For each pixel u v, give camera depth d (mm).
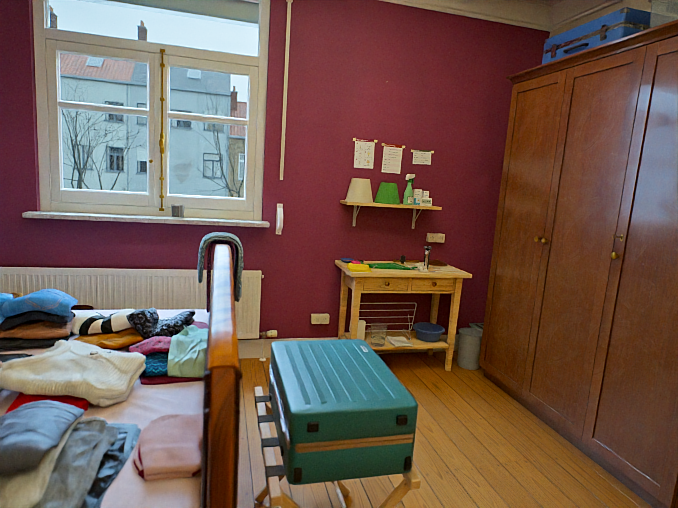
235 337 970
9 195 2808
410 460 1336
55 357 1440
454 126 3482
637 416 2072
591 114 2374
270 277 3318
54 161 2884
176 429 1226
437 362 3537
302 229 3317
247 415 2568
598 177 2320
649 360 2022
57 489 952
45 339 1805
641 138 2078
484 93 3499
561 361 2538
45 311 1814
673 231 1929
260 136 3177
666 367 1945
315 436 1252
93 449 1085
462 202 3611
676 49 1928
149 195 3061
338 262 3332
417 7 3253
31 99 2751
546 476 2203
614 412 2192
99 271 2938
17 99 2733
